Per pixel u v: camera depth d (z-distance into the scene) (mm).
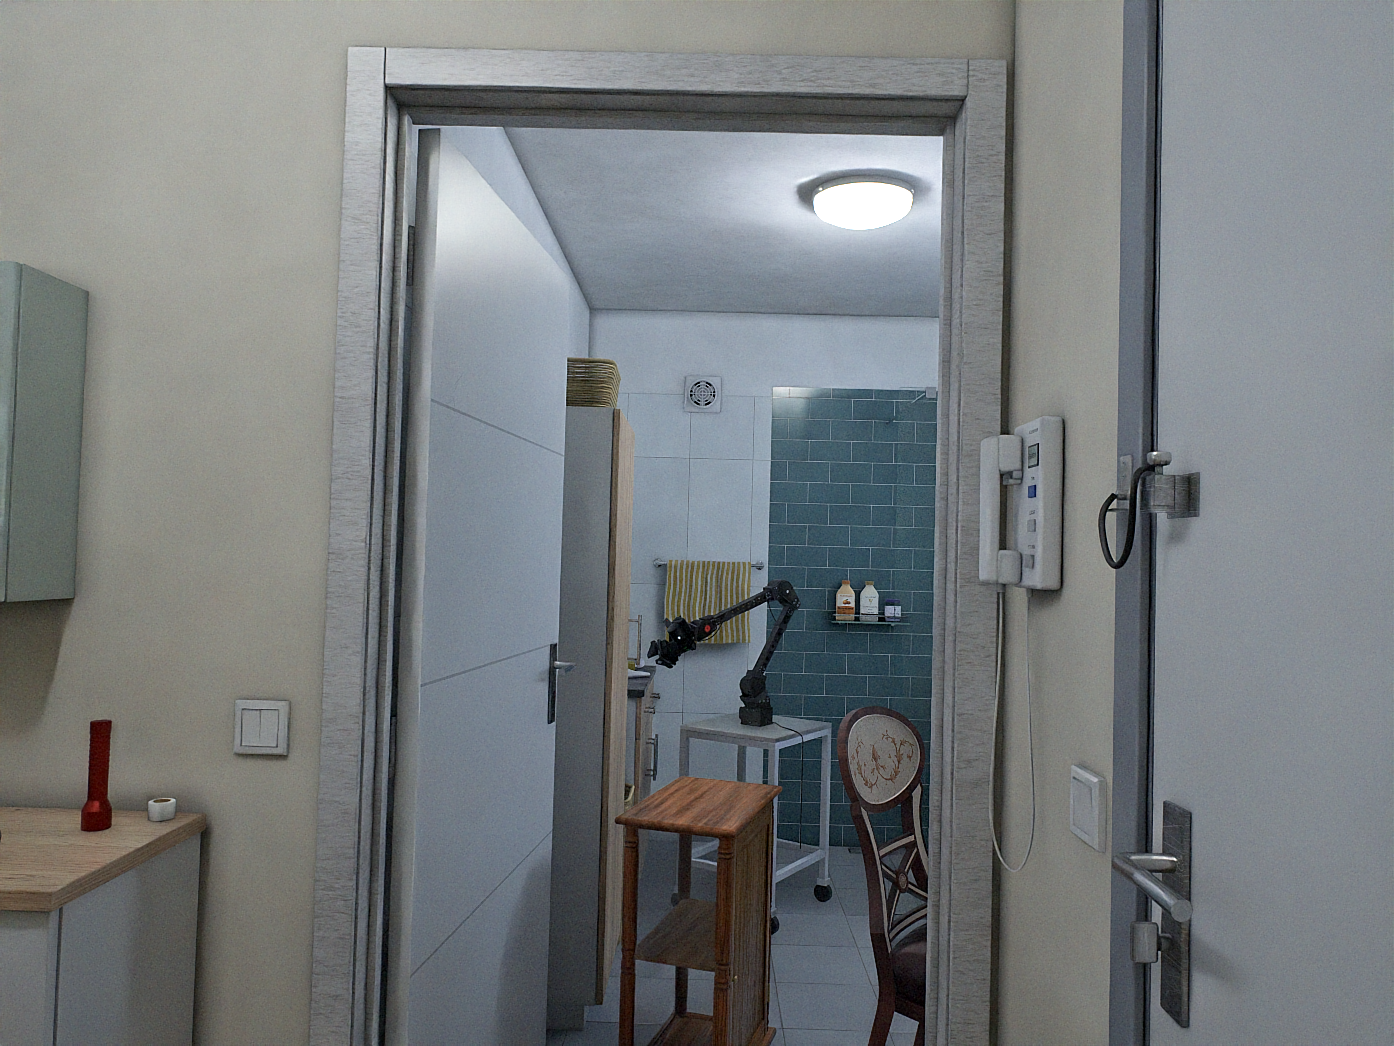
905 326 4651
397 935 1624
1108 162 1149
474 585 1884
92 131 1543
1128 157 1062
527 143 2801
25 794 1512
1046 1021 1276
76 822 1422
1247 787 822
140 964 1340
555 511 2462
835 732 4589
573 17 1540
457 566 1791
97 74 1546
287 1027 1496
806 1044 2694
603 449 2784
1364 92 696
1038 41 1416
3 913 1154
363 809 1511
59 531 1480
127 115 1544
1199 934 894
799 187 3075
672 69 1522
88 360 1532
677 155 2856
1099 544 1145
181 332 1532
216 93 1543
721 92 1525
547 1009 2739
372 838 1554
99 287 1536
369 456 1510
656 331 4666
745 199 3190
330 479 1521
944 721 1541
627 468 3077
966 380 1501
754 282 4143
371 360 1514
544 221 3387
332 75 1542
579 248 3748
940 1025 1514
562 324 2486
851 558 4613
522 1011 2276
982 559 1341
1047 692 1306
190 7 1548
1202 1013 885
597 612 2770
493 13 1541
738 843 2391
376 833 1554
